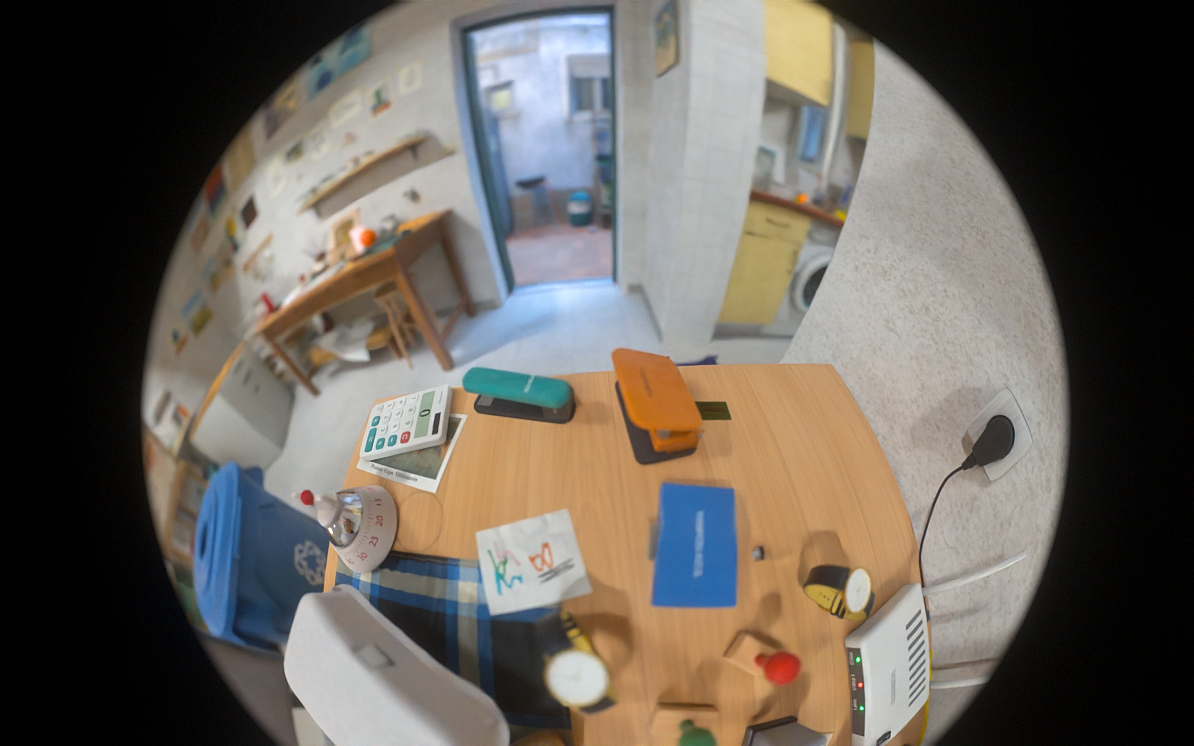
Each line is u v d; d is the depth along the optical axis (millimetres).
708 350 1461
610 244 2506
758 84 354
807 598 164
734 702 120
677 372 269
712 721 103
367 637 97
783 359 488
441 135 752
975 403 99
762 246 1000
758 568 189
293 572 330
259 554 230
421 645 145
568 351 1468
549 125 1958
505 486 241
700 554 187
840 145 705
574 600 183
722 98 446
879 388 256
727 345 1491
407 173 870
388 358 1549
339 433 1171
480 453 262
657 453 251
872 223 188
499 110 1714
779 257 1038
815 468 240
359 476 241
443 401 288
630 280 1752
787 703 107
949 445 139
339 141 459
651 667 148
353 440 1142
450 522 218
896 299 196
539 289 1919
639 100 755
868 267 227
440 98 551
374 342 1344
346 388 1402
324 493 936
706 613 172
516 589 186
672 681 139
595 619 174
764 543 201
